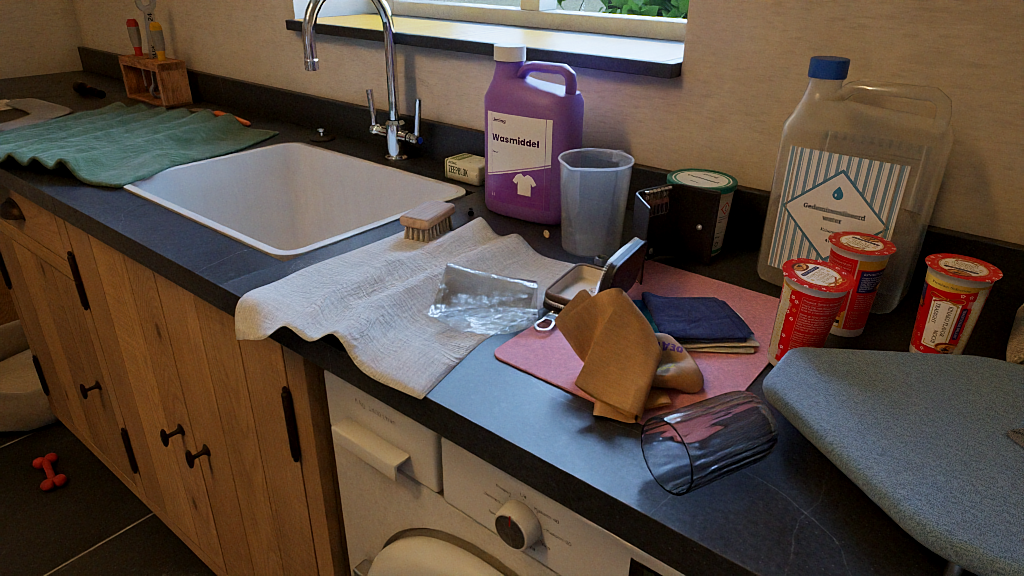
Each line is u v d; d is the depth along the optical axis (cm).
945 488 49.8
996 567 44.1
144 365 129.7
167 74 185.3
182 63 187.5
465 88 134.4
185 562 162.0
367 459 84.3
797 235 86.5
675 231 97.9
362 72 152.1
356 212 148.0
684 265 97.3
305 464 98.7
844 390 60.9
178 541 167.7
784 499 55.8
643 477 57.9
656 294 88.3
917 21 84.0
